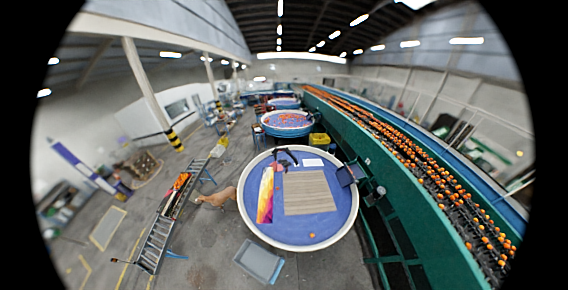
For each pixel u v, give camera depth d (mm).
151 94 2340
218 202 1906
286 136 3397
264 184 1845
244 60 12234
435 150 1253
